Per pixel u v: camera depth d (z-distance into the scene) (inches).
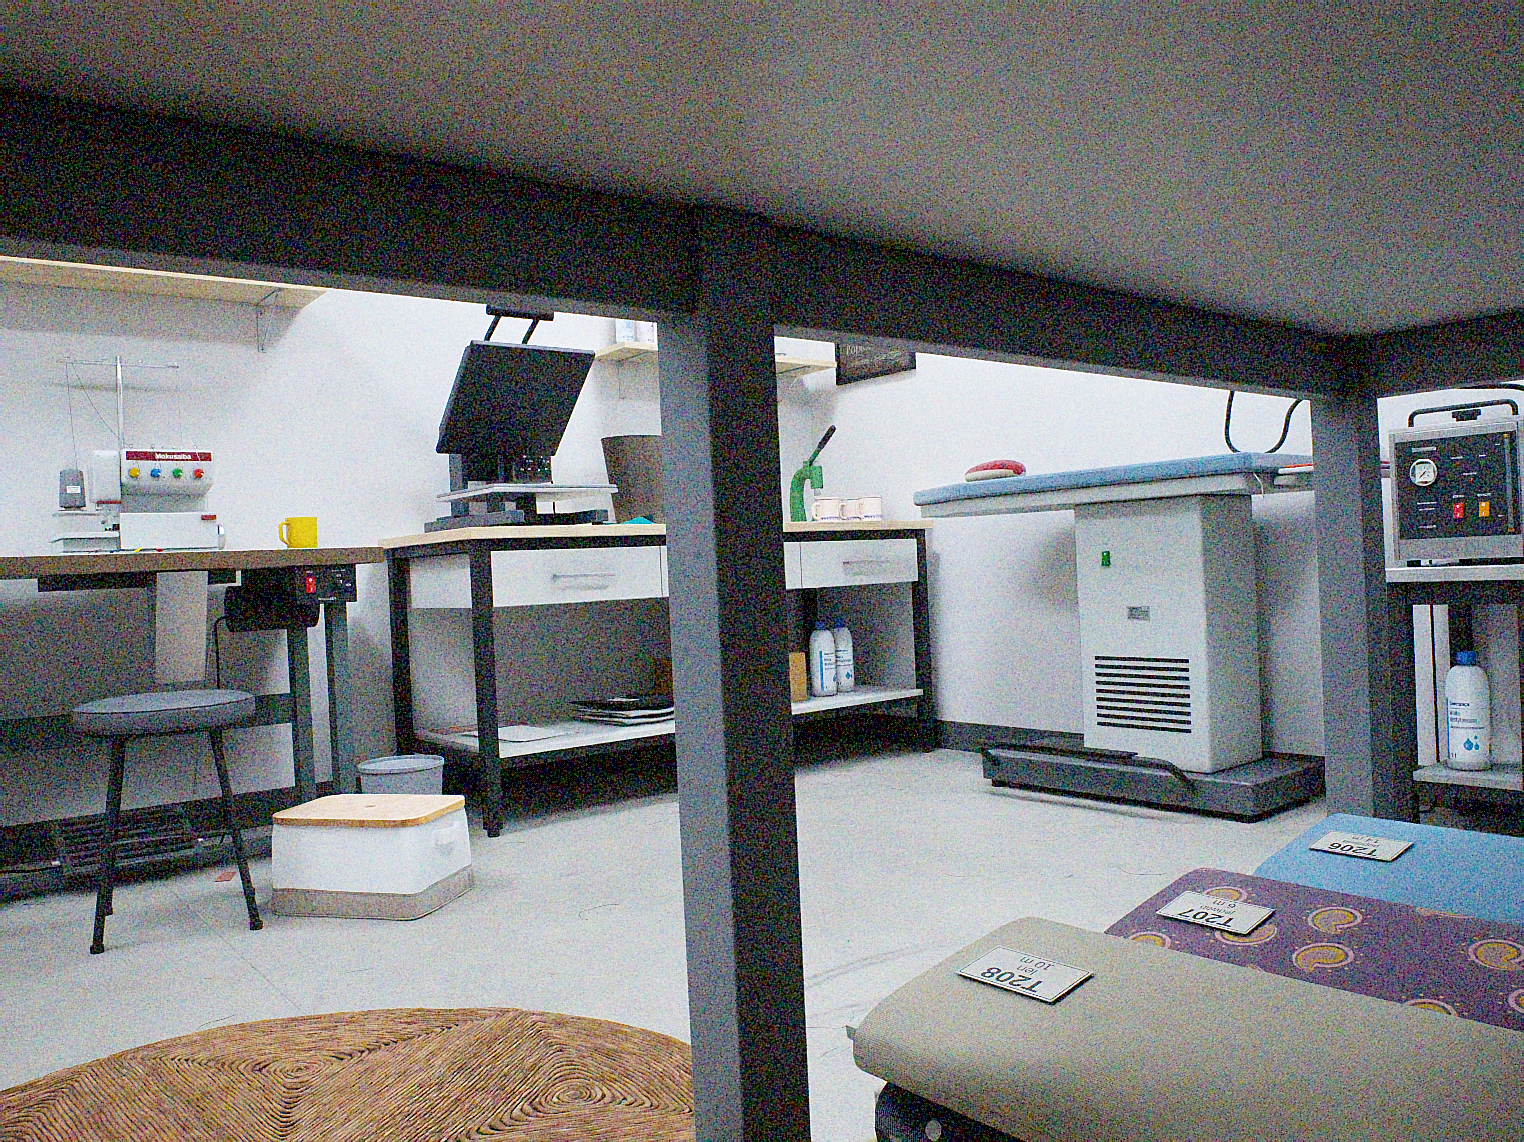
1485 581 91.21
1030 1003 27.18
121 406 116.02
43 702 113.85
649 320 25.88
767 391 26.22
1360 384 45.20
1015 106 20.39
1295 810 111.52
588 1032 65.10
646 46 17.39
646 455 144.99
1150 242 29.88
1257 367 40.84
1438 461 93.70
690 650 26.11
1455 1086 21.27
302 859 91.43
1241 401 123.72
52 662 114.47
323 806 95.95
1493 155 23.65
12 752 106.58
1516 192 26.29
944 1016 27.34
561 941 82.58
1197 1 16.56
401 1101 57.04
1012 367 147.89
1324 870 38.50
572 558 123.40
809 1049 62.06
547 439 136.45
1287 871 39.07
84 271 110.60
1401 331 43.92
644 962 77.37
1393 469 96.66
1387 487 112.03
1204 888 36.11
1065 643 143.14
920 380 160.50
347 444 134.05
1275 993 25.83
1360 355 45.16
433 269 21.73
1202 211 27.23
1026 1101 24.10
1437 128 22.00
